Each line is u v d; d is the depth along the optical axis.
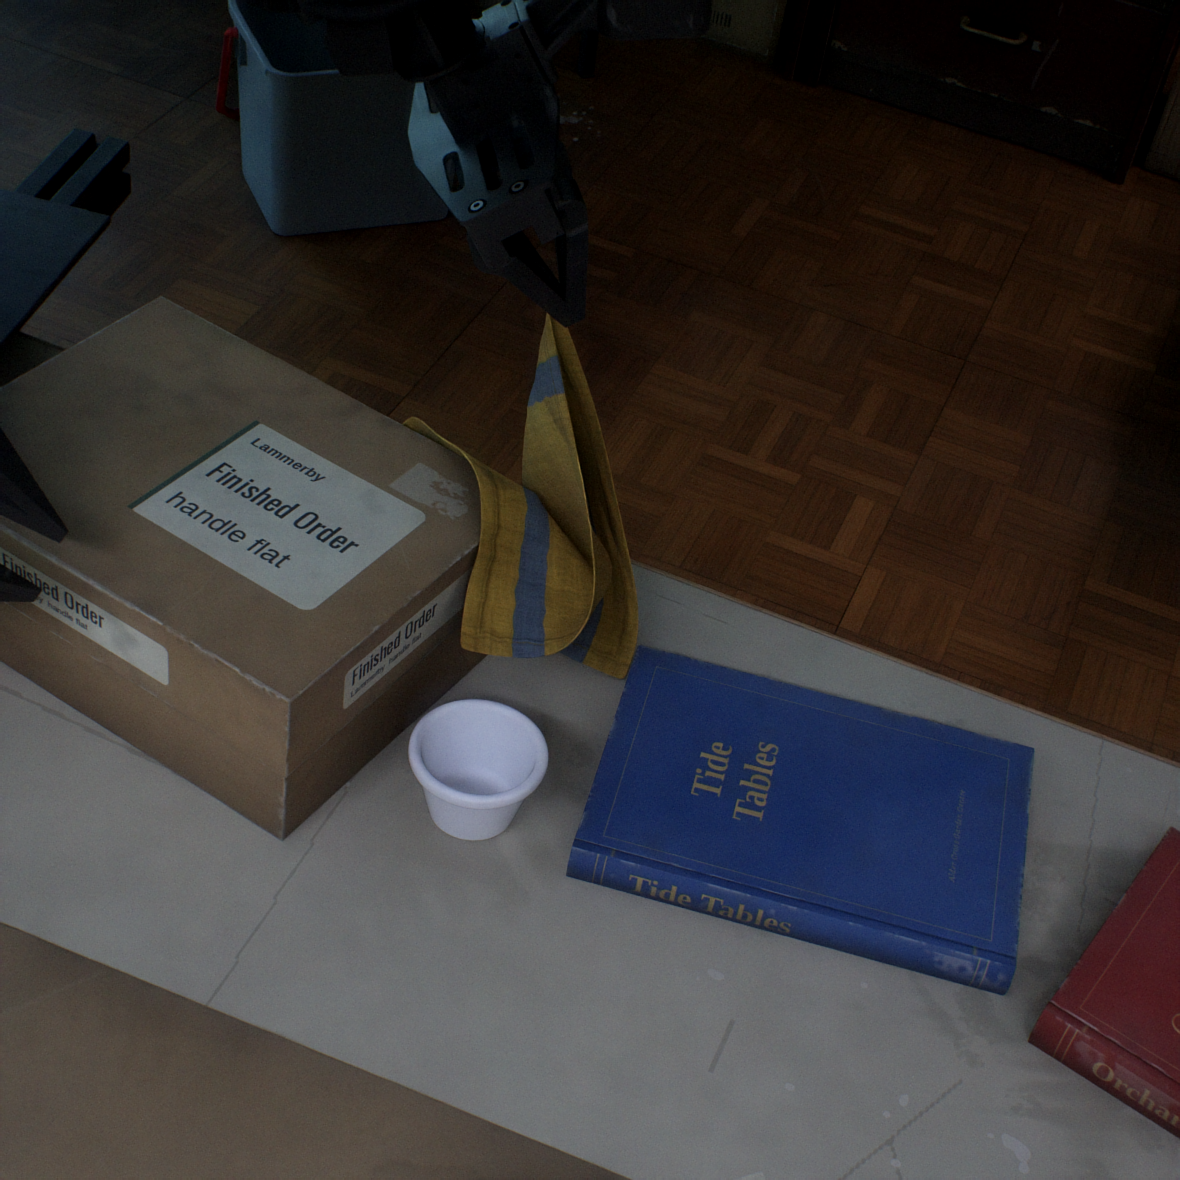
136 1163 0.757
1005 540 2.367
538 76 0.779
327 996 0.828
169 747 0.900
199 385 0.972
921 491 2.419
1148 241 2.975
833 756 0.946
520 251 0.833
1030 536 2.380
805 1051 0.840
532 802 0.927
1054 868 0.940
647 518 2.305
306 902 0.864
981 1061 0.849
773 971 0.870
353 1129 0.781
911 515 2.379
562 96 3.070
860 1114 0.820
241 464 0.931
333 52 0.768
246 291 2.546
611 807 0.901
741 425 2.472
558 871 0.897
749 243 2.810
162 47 3.013
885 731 0.964
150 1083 0.784
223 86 2.702
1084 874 0.940
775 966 0.872
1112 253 2.932
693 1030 0.840
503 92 0.780
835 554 2.302
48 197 1.203
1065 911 0.921
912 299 2.756
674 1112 0.808
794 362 2.596
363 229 2.698
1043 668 2.199
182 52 3.010
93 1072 0.784
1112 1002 0.850
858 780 0.936
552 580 0.936
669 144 3.000
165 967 0.828
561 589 0.937
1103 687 2.189
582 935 0.871
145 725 0.901
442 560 0.898
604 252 2.738
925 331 2.697
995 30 3.041
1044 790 0.979
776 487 2.384
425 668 0.936
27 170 2.695
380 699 0.908
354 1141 0.777
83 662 0.903
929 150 3.101
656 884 0.880
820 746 0.950
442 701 0.969
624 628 0.991
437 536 0.910
